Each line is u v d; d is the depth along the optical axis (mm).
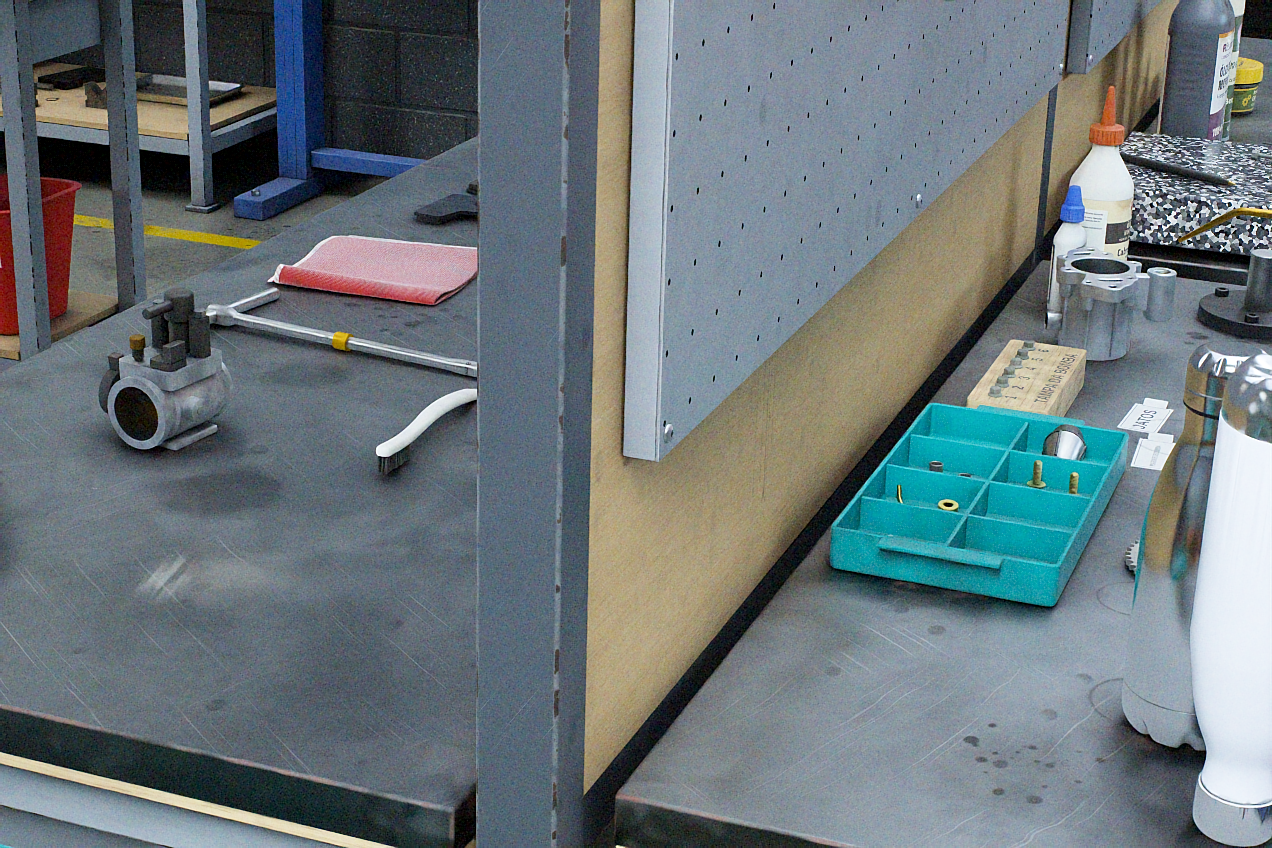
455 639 1368
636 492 1201
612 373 1139
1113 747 1262
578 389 1095
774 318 1318
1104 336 1878
